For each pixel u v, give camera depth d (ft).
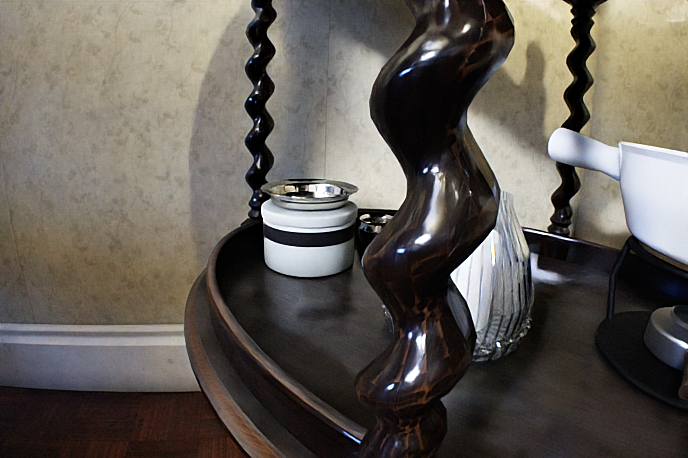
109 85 1.600
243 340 0.798
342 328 1.071
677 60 1.521
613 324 1.039
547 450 0.636
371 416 0.745
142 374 2.034
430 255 0.316
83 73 1.551
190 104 1.718
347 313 1.153
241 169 1.866
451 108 0.302
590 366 0.883
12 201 1.637
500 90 2.008
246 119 1.797
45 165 1.632
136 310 1.966
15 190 1.625
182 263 1.944
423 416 0.425
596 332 1.021
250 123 1.807
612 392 0.778
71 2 1.427
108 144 1.683
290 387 0.666
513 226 1.740
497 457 0.632
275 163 1.892
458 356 0.368
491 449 0.652
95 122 1.636
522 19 1.903
